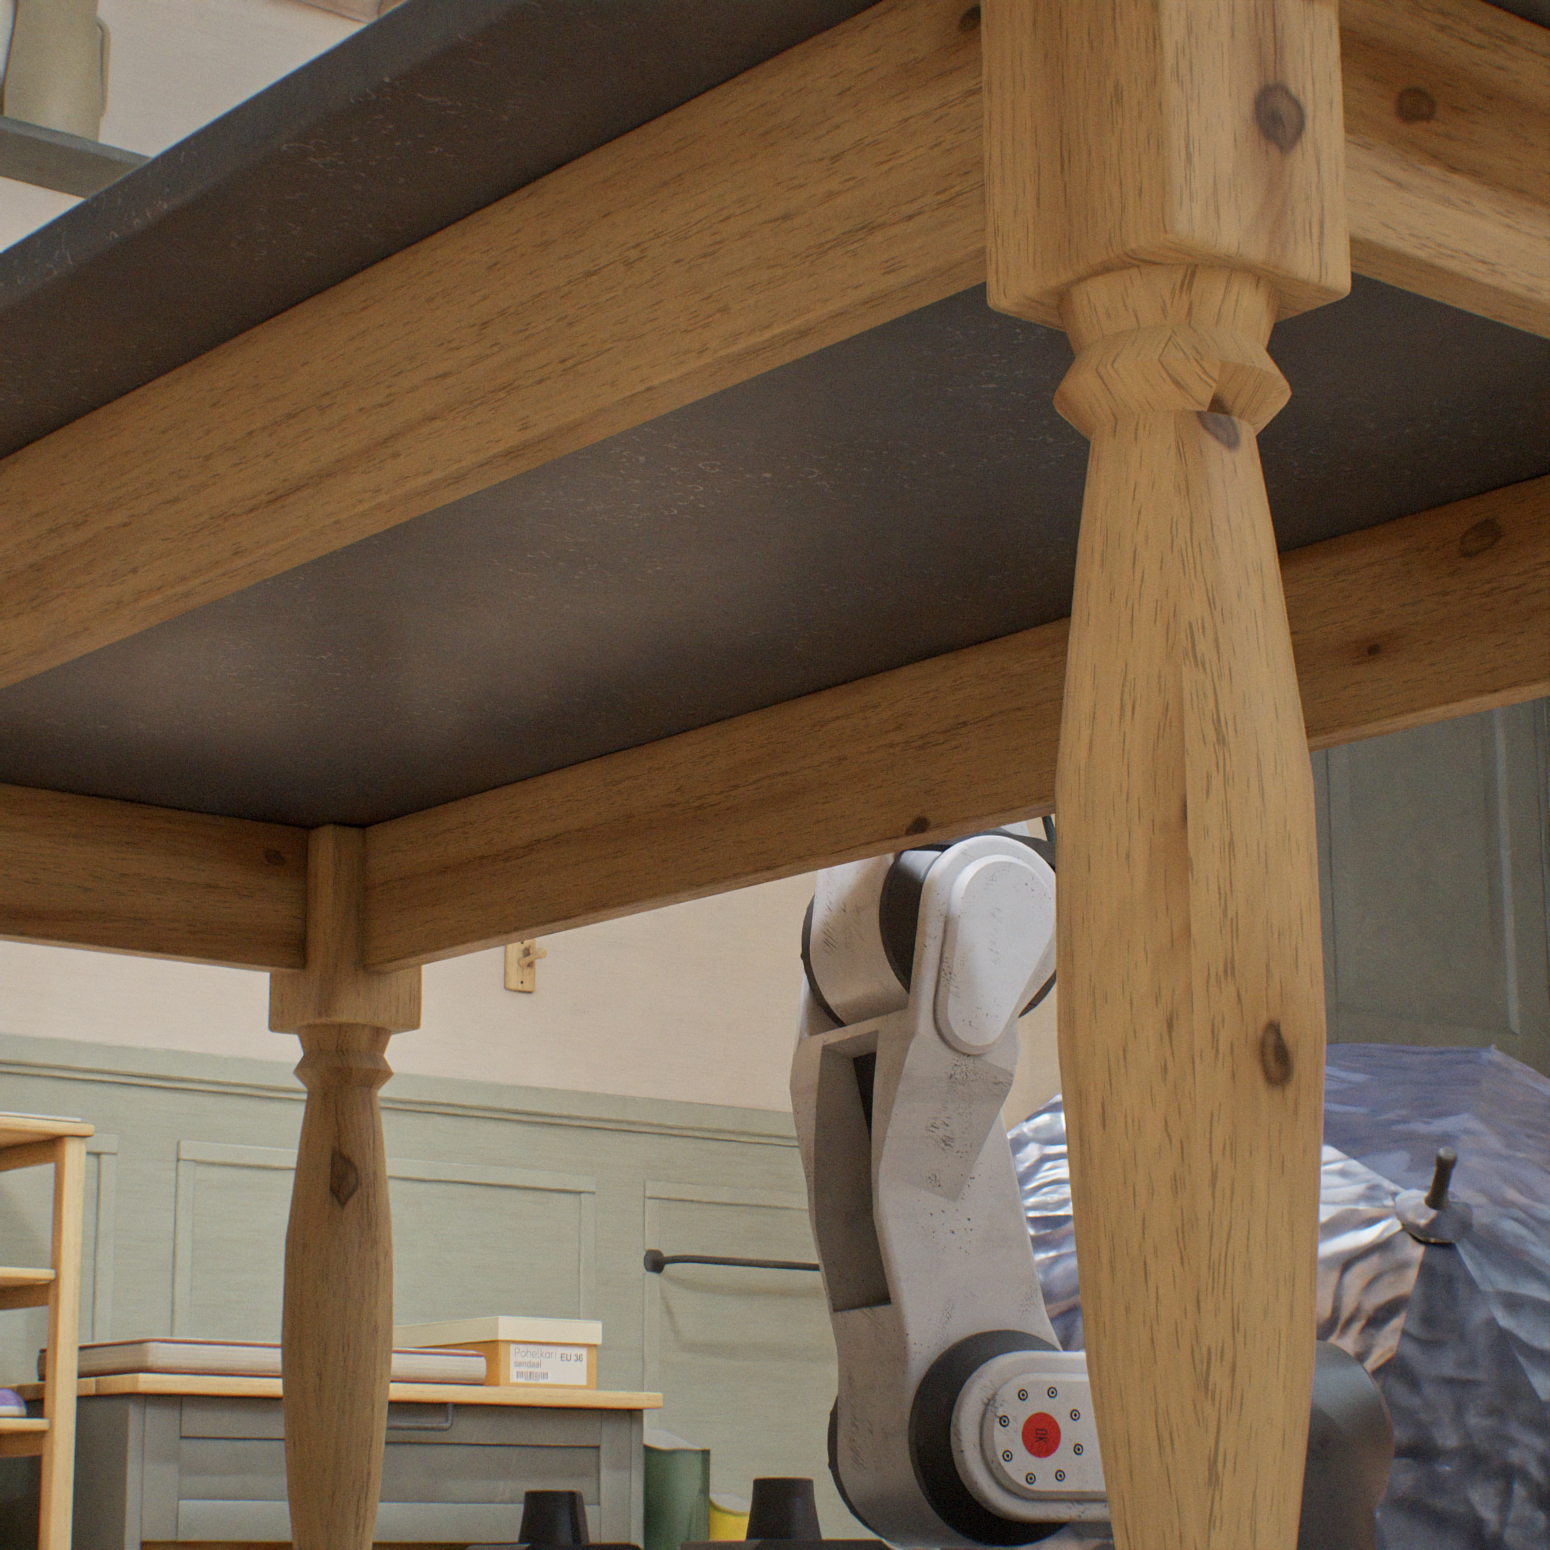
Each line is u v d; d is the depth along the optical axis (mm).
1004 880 2352
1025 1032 6342
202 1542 5062
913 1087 2316
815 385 1644
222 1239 5214
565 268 1372
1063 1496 2282
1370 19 1194
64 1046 5085
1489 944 6450
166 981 5230
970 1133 2336
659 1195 5740
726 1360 5777
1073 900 1059
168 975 5234
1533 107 1246
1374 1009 6219
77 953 5143
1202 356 1076
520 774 2443
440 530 1870
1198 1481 1009
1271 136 1101
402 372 1456
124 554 1627
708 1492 5461
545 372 1372
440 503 1458
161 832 2534
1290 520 1857
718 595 1997
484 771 2434
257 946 2569
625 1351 5649
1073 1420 2293
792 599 2006
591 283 1356
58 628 1670
